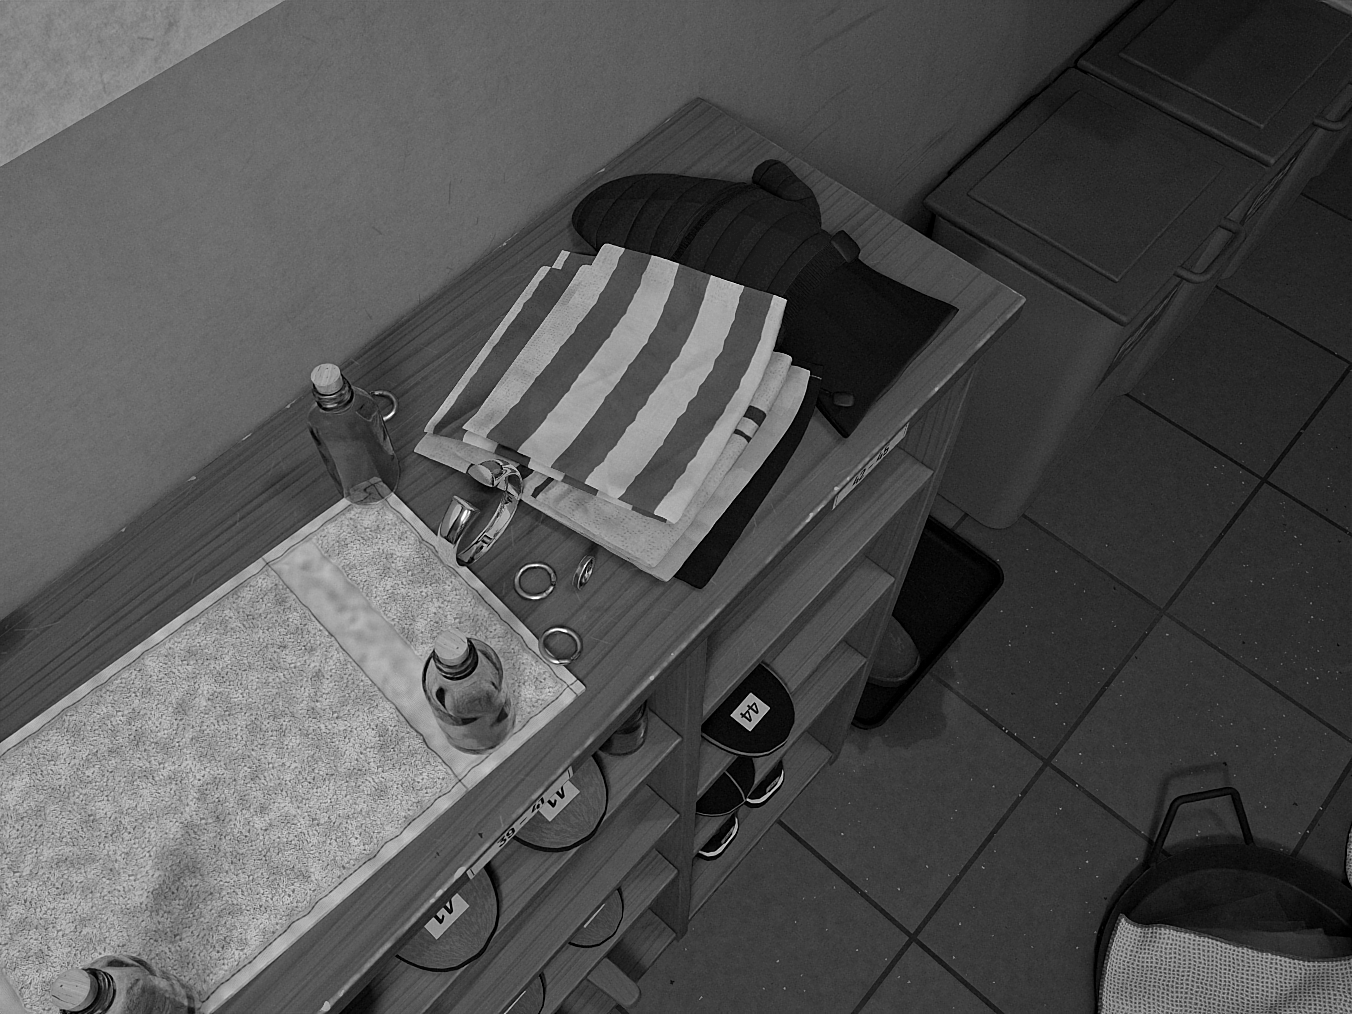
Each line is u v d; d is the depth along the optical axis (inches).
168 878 23.07
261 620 25.94
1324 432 72.59
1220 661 64.66
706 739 39.99
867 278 29.38
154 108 21.64
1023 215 52.54
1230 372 74.93
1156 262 51.46
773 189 31.76
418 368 29.74
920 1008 55.44
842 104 43.05
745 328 28.80
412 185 28.14
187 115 22.26
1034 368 56.33
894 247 31.97
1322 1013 52.55
